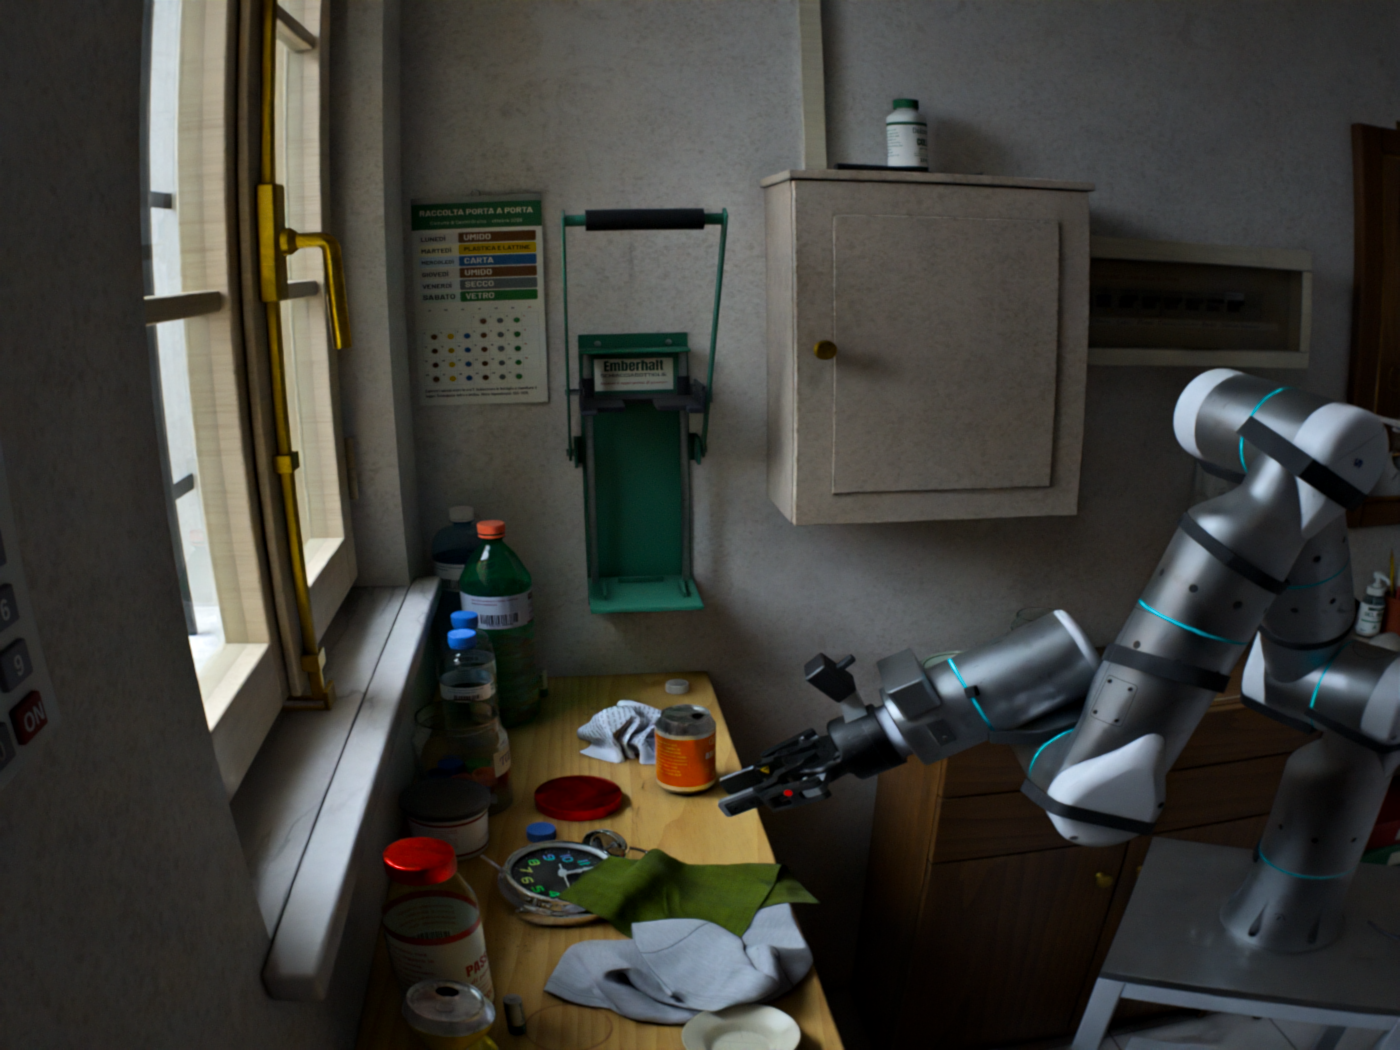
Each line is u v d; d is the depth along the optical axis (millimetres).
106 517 450
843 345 1303
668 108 1386
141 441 497
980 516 1381
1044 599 1629
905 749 973
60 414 405
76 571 415
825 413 1328
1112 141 1434
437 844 766
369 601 1316
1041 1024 1537
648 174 1410
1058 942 1478
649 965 859
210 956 500
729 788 1052
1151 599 838
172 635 524
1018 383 1331
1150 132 1433
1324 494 753
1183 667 804
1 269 348
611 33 1350
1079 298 1309
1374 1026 870
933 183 1270
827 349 1277
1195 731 1381
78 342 422
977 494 1372
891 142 1367
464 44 1340
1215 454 862
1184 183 1458
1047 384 1334
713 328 1320
